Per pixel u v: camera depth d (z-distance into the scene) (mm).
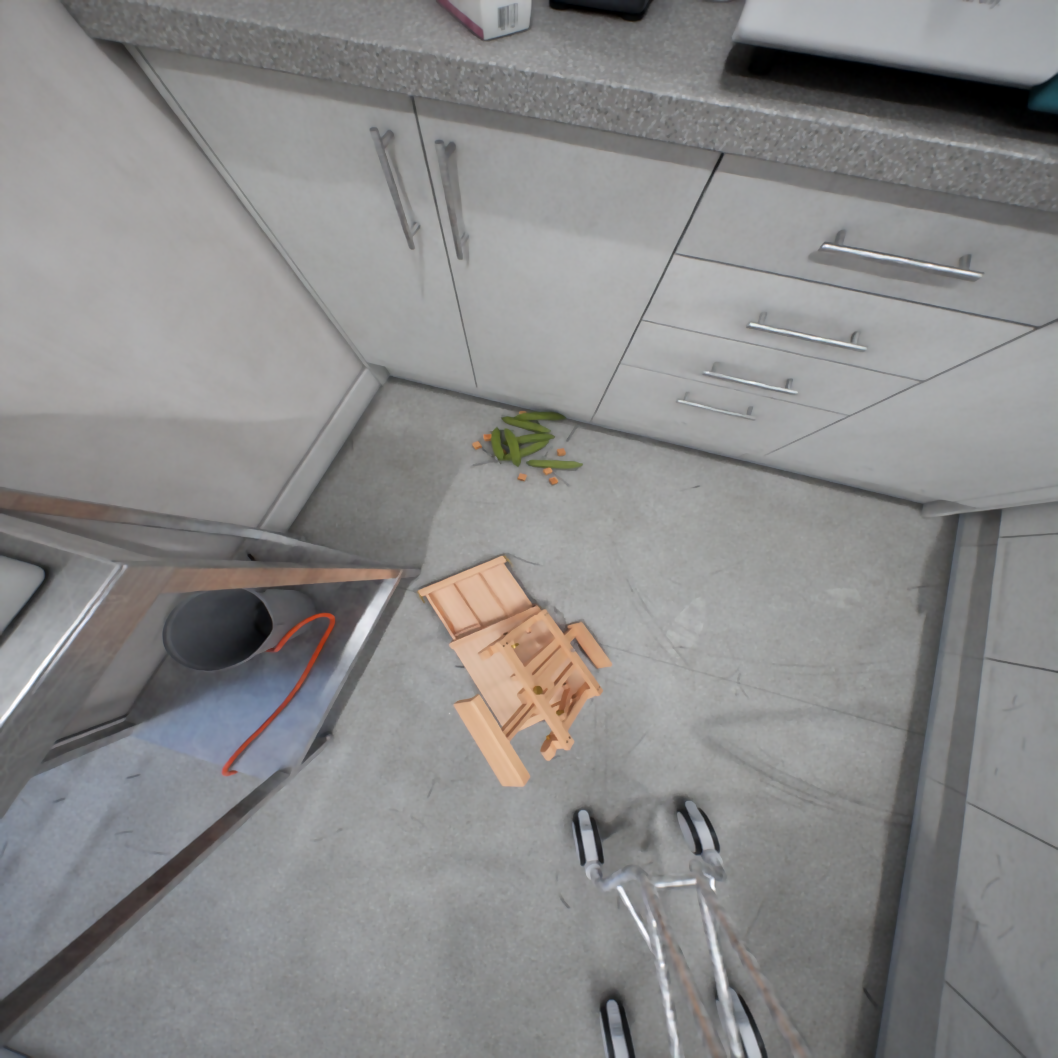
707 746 998
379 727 1011
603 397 973
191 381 705
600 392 951
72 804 965
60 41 415
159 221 561
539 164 462
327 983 869
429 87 391
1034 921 683
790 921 899
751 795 968
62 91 431
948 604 1089
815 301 544
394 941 890
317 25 373
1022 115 337
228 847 940
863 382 675
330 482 1198
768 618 1085
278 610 737
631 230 513
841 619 1084
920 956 838
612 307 660
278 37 383
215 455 820
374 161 515
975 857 785
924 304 508
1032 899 695
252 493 969
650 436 1227
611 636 1073
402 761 990
